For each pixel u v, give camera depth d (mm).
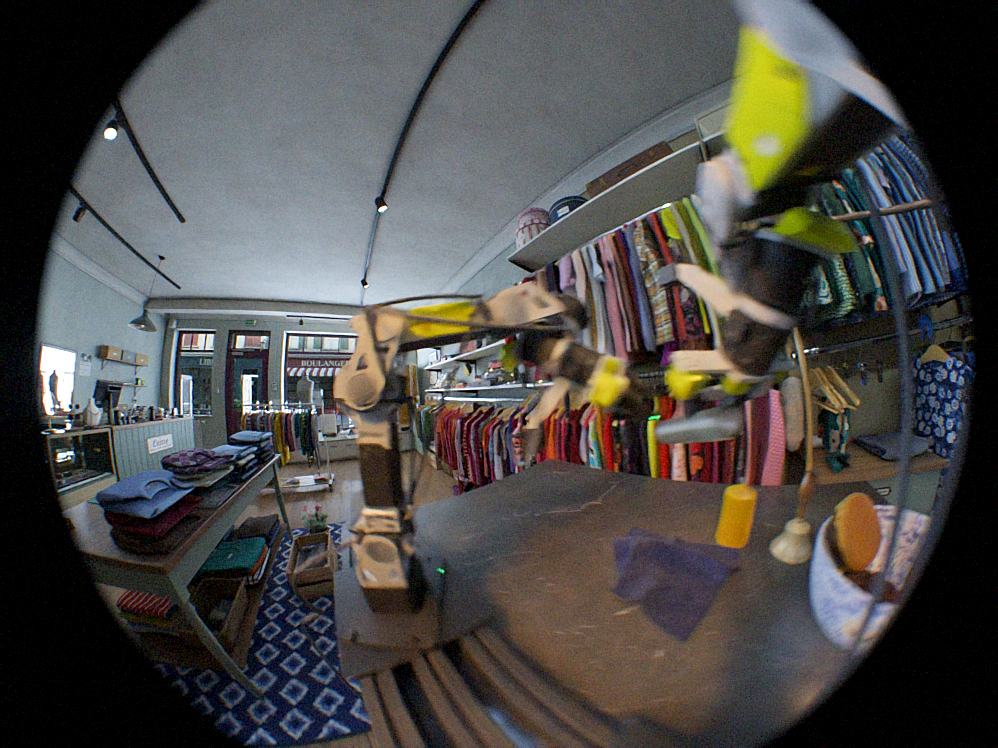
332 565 714
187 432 992
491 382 1892
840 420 200
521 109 832
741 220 86
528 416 1258
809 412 301
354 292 2959
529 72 591
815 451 320
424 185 1377
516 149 1142
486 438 1566
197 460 329
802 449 382
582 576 257
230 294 1833
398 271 2635
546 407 299
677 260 217
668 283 223
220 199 641
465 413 2071
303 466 2426
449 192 1500
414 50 397
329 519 1328
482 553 347
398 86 576
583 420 967
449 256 2486
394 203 1496
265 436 914
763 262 86
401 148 1000
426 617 155
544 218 1483
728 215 85
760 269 89
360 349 201
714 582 144
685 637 87
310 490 1765
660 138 833
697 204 507
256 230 1146
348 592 171
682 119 659
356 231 1708
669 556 227
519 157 1213
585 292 927
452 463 2073
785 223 56
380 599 153
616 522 390
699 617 104
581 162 1239
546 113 856
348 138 795
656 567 222
